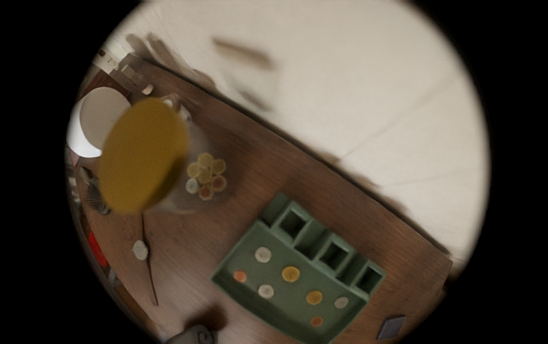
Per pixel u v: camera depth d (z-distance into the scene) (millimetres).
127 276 165
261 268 176
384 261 176
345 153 177
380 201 225
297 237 160
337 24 60
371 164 158
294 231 187
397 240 183
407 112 78
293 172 214
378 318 148
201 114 243
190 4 88
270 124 248
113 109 179
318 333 146
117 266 169
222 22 99
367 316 152
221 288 154
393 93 75
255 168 216
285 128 226
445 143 69
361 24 53
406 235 184
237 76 172
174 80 271
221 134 231
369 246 183
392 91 74
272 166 216
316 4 55
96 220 190
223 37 117
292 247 157
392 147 114
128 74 200
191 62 205
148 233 190
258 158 220
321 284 169
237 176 213
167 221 196
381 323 145
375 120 104
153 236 189
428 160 92
